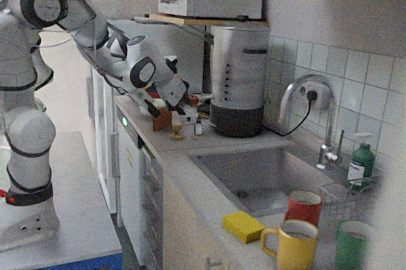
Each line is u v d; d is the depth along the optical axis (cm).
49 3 99.2
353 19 131.2
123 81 134.0
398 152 16.3
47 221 119.1
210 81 250.5
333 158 131.4
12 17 101.3
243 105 161.1
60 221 127.5
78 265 111.8
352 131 135.7
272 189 158.4
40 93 274.0
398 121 16.2
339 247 82.8
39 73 178.6
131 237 222.0
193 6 167.3
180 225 134.1
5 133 108.8
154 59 136.8
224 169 148.7
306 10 154.0
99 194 146.4
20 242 114.1
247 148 154.4
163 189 151.4
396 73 116.6
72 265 111.0
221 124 165.4
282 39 170.7
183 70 242.5
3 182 152.3
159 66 139.5
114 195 252.0
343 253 81.9
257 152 152.2
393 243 17.0
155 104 194.9
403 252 16.5
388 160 17.0
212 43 224.5
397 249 16.8
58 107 281.4
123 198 236.9
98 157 296.0
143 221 197.6
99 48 123.3
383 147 123.6
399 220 16.6
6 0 103.2
